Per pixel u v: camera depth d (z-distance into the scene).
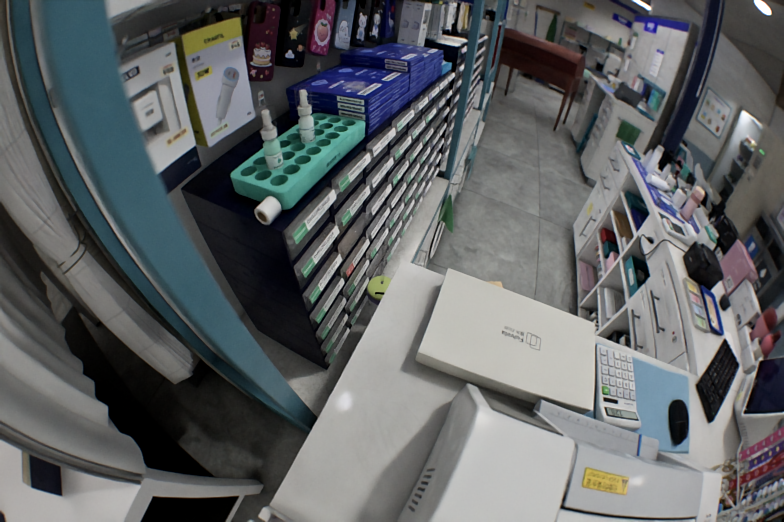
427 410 0.414
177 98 0.233
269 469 0.927
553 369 0.403
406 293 0.554
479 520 0.176
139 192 0.099
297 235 0.358
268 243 0.377
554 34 4.183
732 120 1.424
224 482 0.614
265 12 0.372
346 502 0.319
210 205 0.384
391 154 0.670
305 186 0.375
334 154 0.415
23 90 0.117
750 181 1.231
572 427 0.323
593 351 0.419
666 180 0.947
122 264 0.384
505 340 0.439
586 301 1.325
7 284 0.233
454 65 0.949
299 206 0.371
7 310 0.187
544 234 1.857
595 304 1.306
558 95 4.537
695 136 2.019
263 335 0.758
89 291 0.312
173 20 0.288
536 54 2.709
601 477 0.183
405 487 0.337
